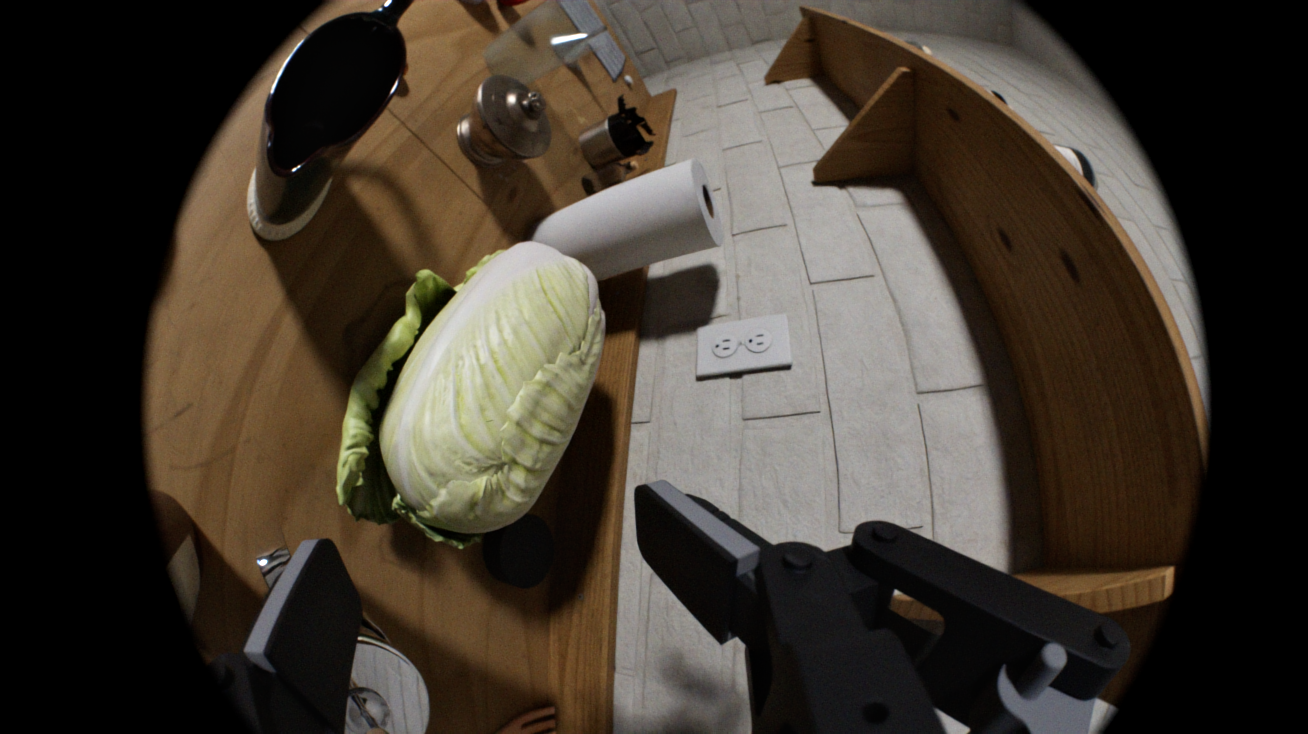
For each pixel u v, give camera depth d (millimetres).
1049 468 192
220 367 82
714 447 379
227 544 72
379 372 169
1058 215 125
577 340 242
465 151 277
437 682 199
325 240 155
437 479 155
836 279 391
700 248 366
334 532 160
